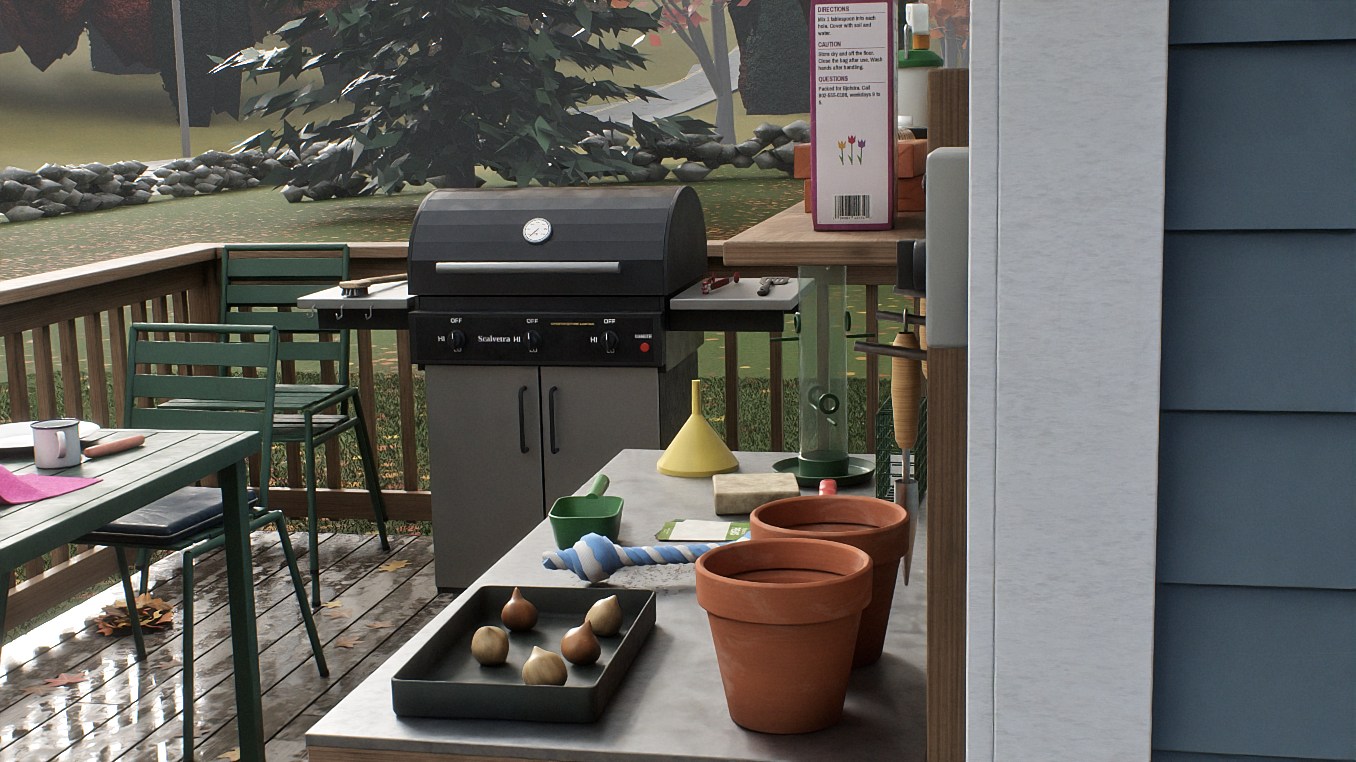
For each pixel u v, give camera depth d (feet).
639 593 5.907
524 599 5.819
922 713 5.004
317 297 14.790
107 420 16.326
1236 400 3.190
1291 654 3.266
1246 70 3.112
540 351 14.250
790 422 23.793
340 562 17.325
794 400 25.413
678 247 14.457
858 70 4.601
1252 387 3.182
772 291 14.419
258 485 18.442
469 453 14.684
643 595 5.905
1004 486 3.252
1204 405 3.202
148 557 16.168
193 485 18.063
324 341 17.999
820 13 4.593
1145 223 3.117
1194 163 3.143
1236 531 3.239
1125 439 3.190
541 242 14.274
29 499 9.665
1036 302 3.181
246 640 11.562
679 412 15.096
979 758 3.353
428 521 18.889
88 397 27.306
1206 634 3.296
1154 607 3.239
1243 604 3.277
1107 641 3.262
